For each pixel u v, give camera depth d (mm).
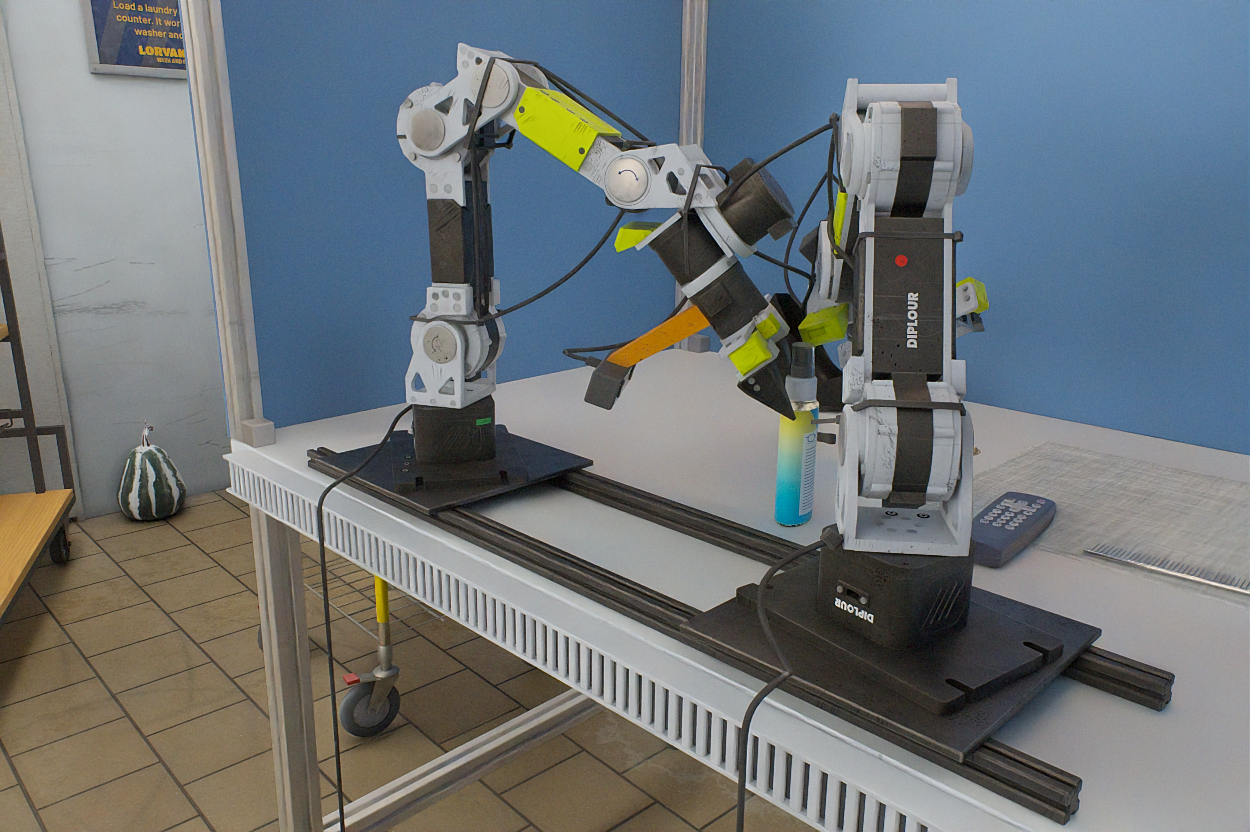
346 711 1865
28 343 2785
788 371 913
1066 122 1213
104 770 1813
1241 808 532
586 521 916
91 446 2968
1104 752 577
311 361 1218
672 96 1582
